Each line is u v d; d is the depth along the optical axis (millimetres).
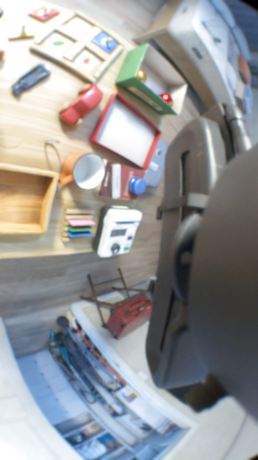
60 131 313
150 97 353
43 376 1455
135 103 388
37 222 377
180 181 101
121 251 567
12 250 369
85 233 459
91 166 397
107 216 475
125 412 1088
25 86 196
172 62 1012
